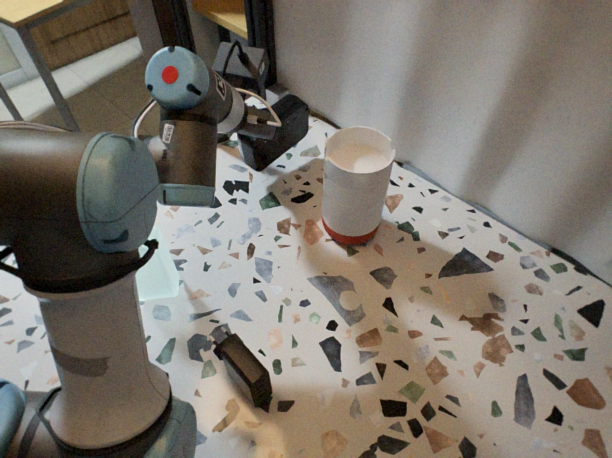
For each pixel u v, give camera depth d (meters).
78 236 0.253
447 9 0.611
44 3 1.482
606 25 0.497
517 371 0.595
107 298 0.288
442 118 0.729
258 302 0.661
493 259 0.710
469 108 0.680
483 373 0.593
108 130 2.186
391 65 0.730
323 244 0.729
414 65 0.698
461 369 0.597
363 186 0.604
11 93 2.382
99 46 2.626
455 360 0.605
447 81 0.682
